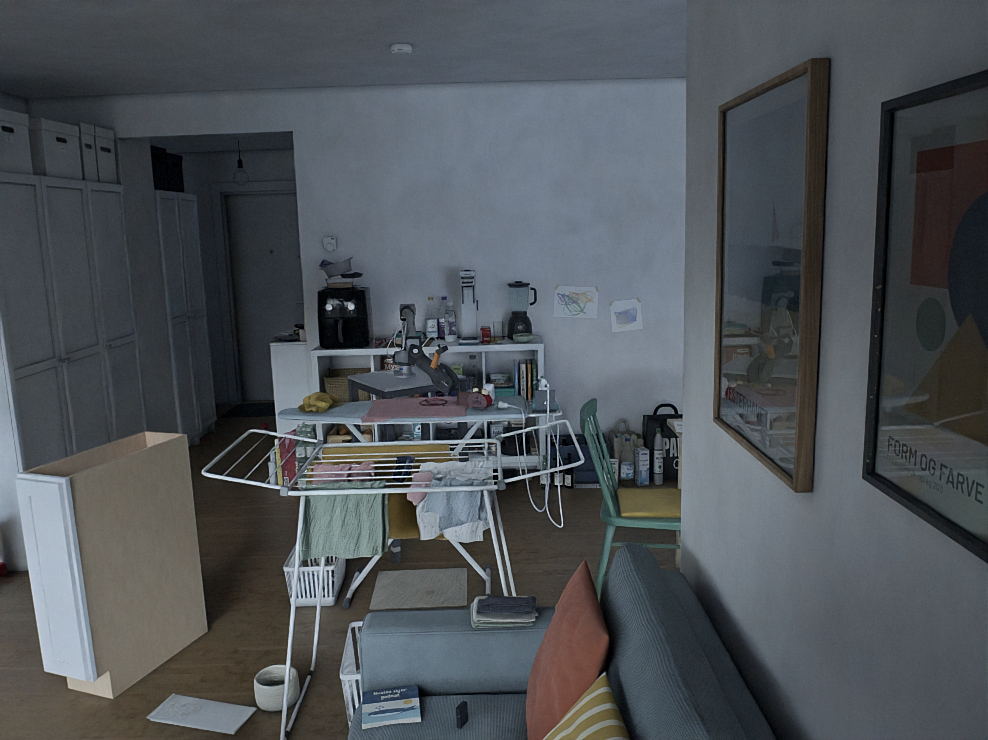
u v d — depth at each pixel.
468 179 5.188
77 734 2.670
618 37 3.942
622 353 5.404
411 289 5.310
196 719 2.734
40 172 4.288
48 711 2.804
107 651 2.851
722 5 1.740
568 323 5.363
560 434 5.499
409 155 5.156
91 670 2.779
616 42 4.050
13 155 3.976
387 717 2.011
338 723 2.713
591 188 5.207
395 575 3.872
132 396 5.224
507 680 2.167
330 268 5.008
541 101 5.106
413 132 5.131
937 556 0.951
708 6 1.848
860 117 1.116
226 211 7.651
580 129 5.140
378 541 2.494
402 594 3.667
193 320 6.356
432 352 4.990
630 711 1.537
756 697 1.647
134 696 2.894
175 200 6.034
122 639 2.918
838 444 1.225
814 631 1.335
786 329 1.378
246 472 5.627
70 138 4.540
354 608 3.551
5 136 3.907
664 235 5.267
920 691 0.994
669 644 1.559
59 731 2.687
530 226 5.246
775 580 1.520
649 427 5.142
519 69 4.693
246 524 4.616
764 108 1.449
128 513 2.933
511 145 5.153
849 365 1.179
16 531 3.987
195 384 6.329
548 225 5.246
